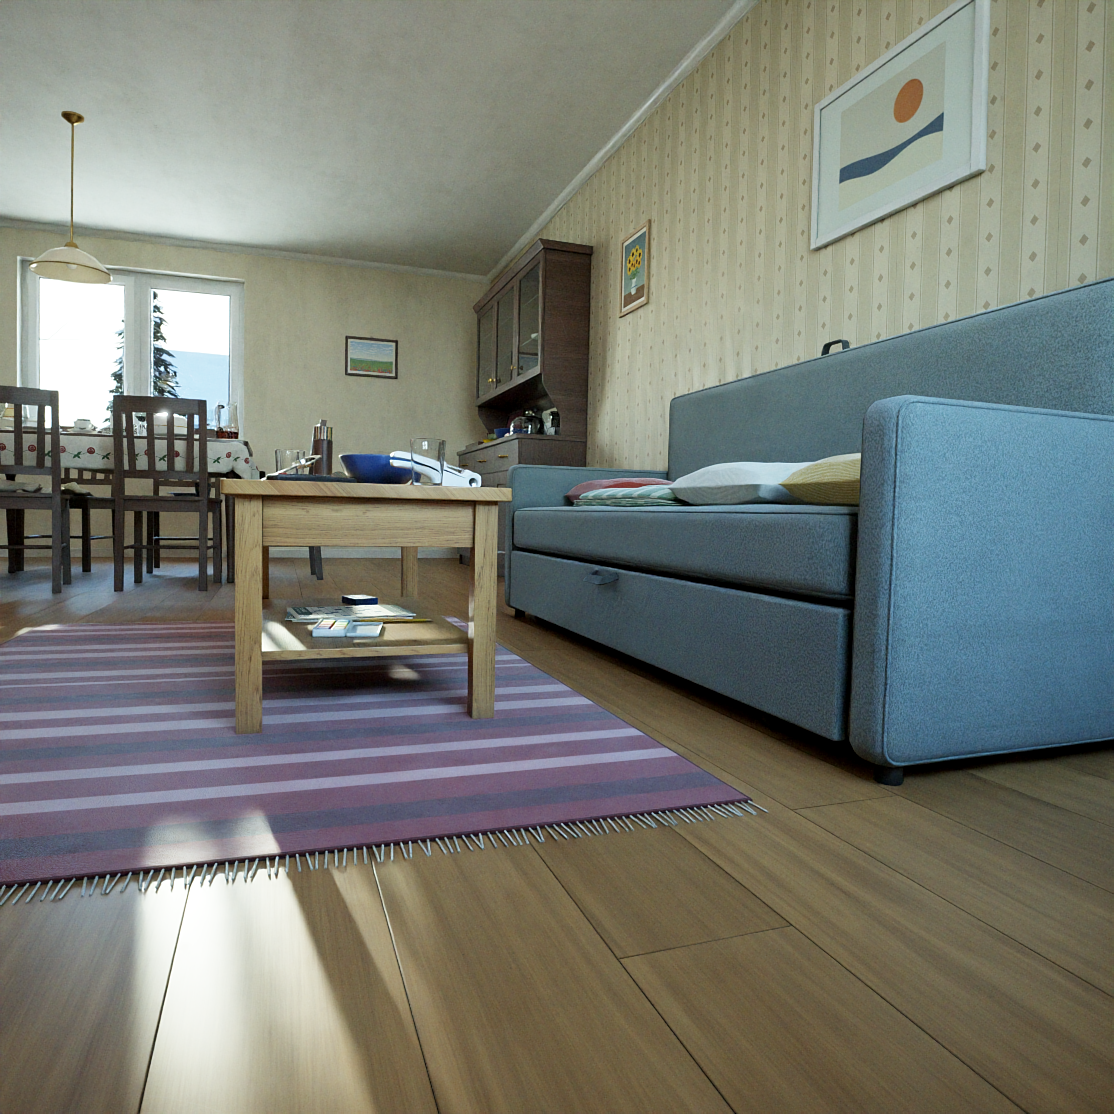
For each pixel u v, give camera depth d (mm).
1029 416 1202
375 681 1809
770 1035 601
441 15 3197
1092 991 661
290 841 924
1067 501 1234
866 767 1272
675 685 1868
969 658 1174
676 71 3535
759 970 690
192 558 6011
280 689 1704
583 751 1309
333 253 6259
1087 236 1760
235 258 6145
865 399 2076
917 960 708
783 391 2412
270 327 6264
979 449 1161
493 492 1464
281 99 3887
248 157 4547
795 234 2785
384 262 6467
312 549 4764
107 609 2971
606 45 3383
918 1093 539
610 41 3353
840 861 916
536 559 2674
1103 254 1725
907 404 1123
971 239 2066
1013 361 1648
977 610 1175
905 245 2289
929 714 1158
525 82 3697
